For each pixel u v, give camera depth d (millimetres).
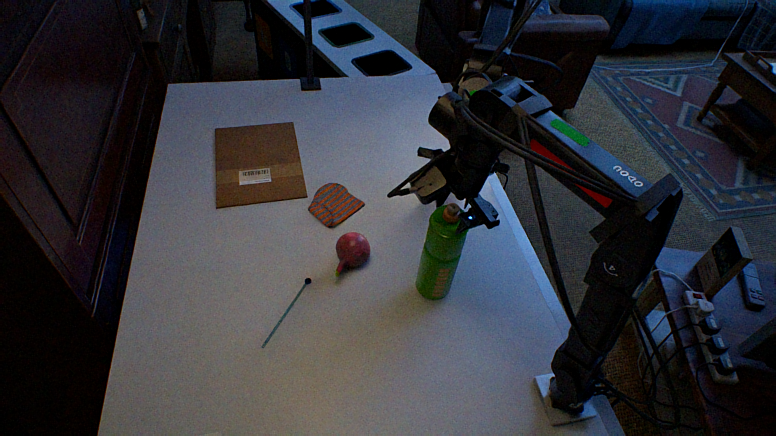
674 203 543
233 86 1418
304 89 1428
